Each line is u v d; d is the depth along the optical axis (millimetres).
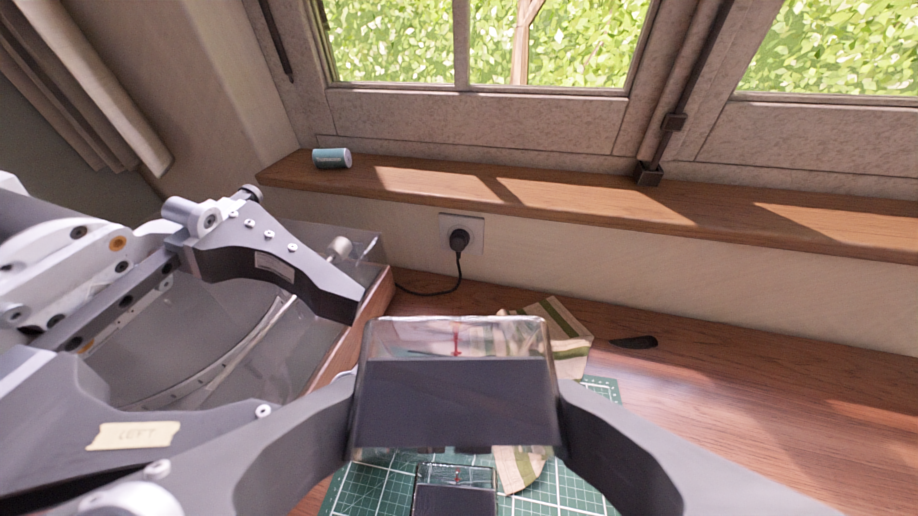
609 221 398
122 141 498
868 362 429
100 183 585
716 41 333
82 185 562
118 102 458
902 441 354
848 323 443
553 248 497
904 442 353
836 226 359
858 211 381
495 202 428
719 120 393
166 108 516
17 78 445
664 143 406
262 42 490
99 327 108
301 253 149
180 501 59
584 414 99
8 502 81
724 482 66
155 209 680
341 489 334
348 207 561
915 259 329
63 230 100
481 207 439
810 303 438
